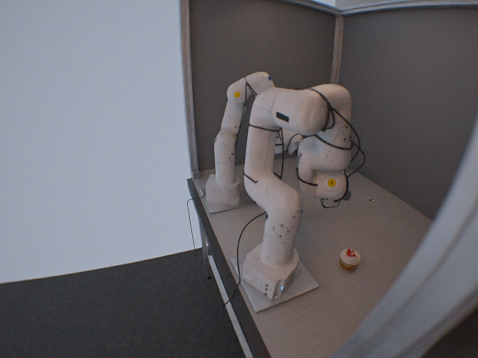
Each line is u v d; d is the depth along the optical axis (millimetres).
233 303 519
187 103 943
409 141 820
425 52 622
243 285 556
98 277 1544
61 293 1351
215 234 749
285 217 434
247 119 1127
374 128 1000
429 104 682
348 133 410
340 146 420
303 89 373
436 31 541
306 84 1135
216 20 823
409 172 850
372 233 725
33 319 1099
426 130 726
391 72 812
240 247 695
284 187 453
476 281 64
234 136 843
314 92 346
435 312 85
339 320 453
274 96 387
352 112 1119
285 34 952
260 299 515
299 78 1103
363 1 931
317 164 466
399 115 840
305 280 561
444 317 79
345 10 894
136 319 1267
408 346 101
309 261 633
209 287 1539
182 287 1531
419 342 93
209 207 874
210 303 1419
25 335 975
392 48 762
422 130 744
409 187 862
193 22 798
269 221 470
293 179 1100
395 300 114
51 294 1323
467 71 487
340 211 853
